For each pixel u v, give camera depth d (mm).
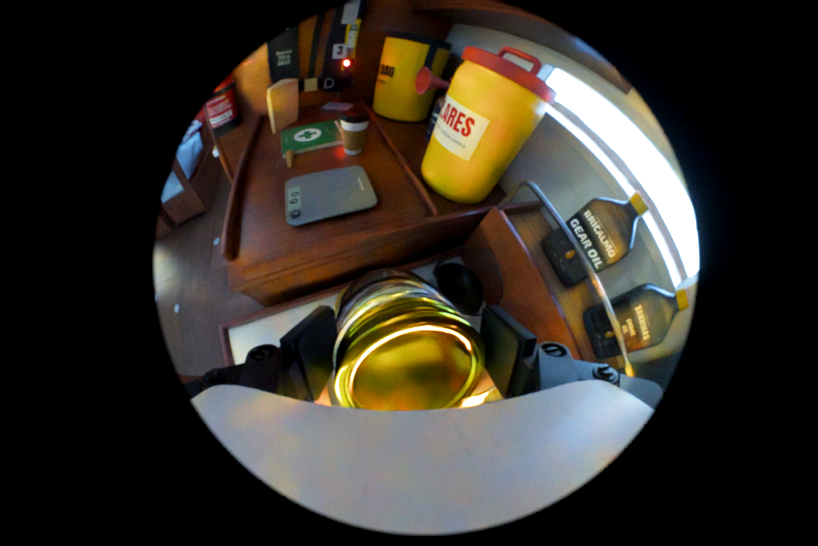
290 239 277
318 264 288
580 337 292
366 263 366
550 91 184
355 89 540
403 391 75
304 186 310
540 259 349
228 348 221
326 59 346
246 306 916
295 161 357
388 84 435
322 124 431
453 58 464
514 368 61
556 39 144
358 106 561
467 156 316
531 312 316
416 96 472
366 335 65
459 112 263
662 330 149
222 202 1129
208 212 1028
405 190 397
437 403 83
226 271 944
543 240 364
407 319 69
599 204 232
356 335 68
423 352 75
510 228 315
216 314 800
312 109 491
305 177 321
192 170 679
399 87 436
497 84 198
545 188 414
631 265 265
